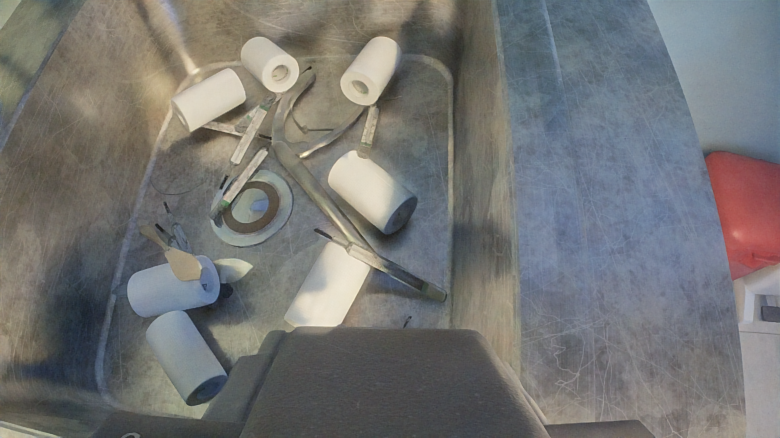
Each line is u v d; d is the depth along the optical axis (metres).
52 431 0.195
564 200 0.196
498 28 0.236
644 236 0.193
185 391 0.318
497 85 0.232
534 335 0.181
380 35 0.422
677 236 0.192
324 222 0.395
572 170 0.200
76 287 0.342
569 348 0.178
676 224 0.193
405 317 0.366
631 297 0.185
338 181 0.366
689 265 0.187
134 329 0.380
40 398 0.282
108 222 0.378
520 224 0.196
